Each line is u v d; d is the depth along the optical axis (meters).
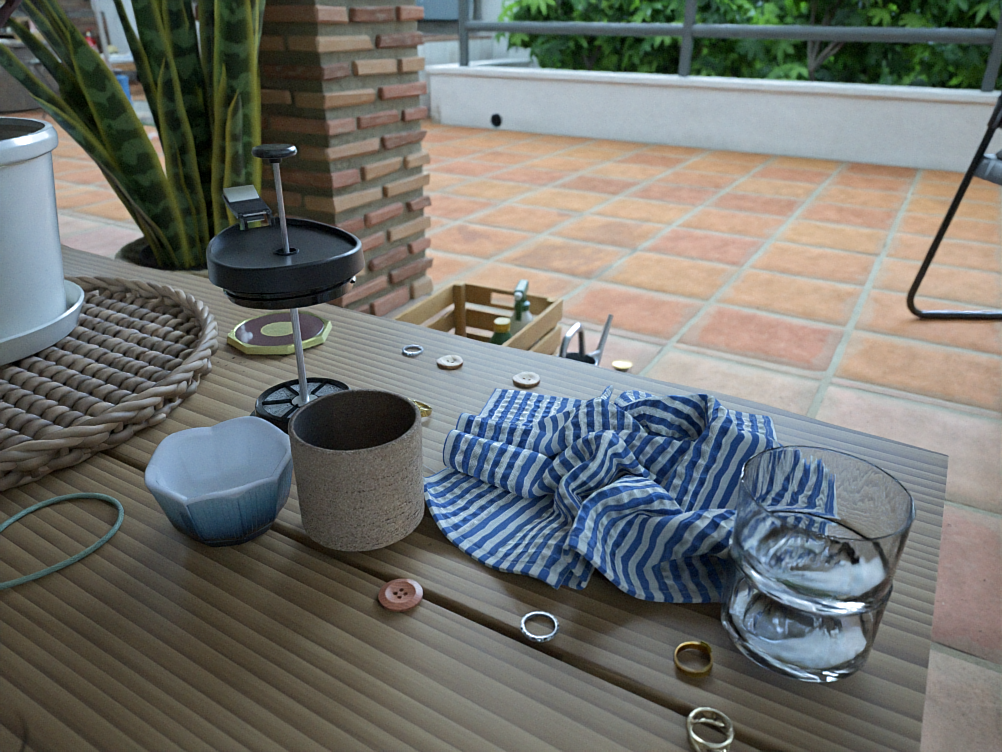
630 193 3.803
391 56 2.068
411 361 0.718
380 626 0.411
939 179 4.161
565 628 0.409
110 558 0.461
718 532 0.434
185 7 1.559
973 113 4.236
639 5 5.777
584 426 0.537
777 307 2.357
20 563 0.456
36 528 0.487
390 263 2.247
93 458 0.563
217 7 1.403
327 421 0.485
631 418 0.535
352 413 0.492
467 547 0.465
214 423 0.610
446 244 2.969
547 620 0.415
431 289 2.470
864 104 4.497
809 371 1.943
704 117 5.002
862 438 0.592
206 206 1.740
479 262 2.763
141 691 0.371
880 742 0.346
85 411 0.601
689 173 4.271
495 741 0.347
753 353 2.042
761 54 5.247
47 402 0.600
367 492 0.432
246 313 0.829
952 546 1.308
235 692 0.371
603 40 5.836
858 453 0.572
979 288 2.525
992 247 2.967
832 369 1.955
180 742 0.345
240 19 1.410
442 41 6.325
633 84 5.162
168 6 1.537
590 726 0.354
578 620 0.415
